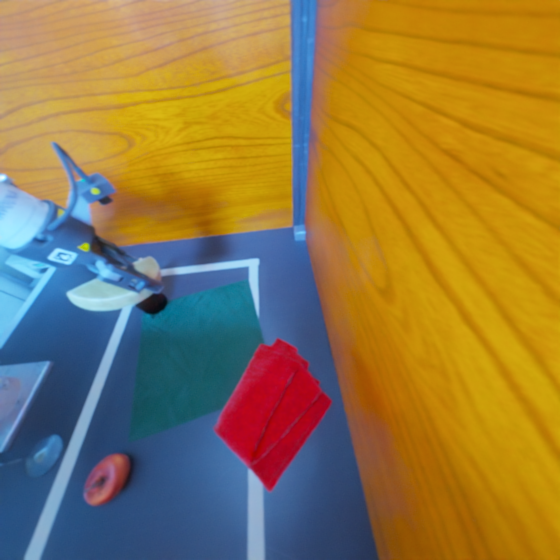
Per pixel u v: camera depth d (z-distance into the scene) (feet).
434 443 0.499
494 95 0.290
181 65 1.236
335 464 1.201
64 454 1.332
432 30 0.378
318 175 1.370
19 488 1.253
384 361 0.714
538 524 0.294
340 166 0.936
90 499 1.071
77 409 1.478
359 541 1.031
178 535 1.091
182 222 2.230
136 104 1.370
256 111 1.456
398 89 0.489
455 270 0.386
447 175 0.380
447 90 0.362
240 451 1.164
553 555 0.280
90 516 1.158
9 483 1.270
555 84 0.229
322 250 1.498
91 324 1.871
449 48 0.349
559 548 0.272
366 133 0.665
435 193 0.413
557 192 0.237
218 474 1.217
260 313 1.799
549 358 0.261
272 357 1.506
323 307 1.694
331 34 0.870
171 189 1.899
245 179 1.876
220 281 2.035
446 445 0.459
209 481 1.203
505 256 0.298
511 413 0.314
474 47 0.309
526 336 0.283
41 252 0.714
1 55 1.146
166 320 1.830
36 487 1.249
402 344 0.591
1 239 0.647
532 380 0.282
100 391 1.535
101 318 1.899
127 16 1.071
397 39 0.473
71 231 0.756
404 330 0.573
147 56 1.194
